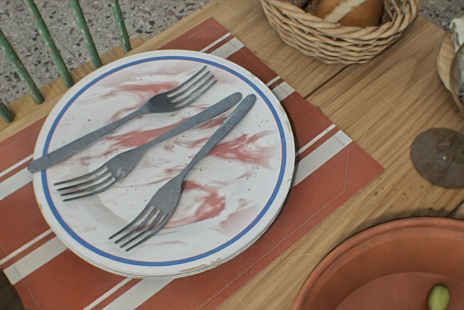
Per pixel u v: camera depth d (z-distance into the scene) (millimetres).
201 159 478
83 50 1561
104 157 479
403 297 414
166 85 517
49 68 1525
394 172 493
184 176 451
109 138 490
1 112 862
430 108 531
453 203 475
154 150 483
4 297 432
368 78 552
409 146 508
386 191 482
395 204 475
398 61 564
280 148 469
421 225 392
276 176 454
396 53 570
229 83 510
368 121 523
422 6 1653
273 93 539
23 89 1485
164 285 435
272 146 472
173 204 443
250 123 490
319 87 550
